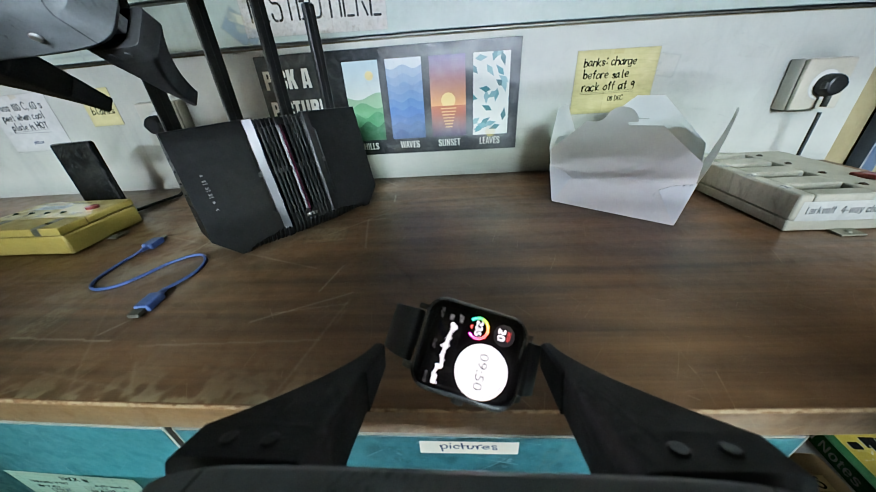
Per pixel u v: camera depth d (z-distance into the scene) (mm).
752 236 369
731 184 442
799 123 587
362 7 526
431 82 582
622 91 575
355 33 546
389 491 55
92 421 233
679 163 365
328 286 333
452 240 408
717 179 466
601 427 82
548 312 276
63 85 230
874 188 355
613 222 425
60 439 256
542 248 376
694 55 541
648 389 205
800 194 353
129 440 249
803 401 190
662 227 404
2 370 253
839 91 504
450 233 426
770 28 515
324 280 344
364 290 323
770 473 62
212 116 636
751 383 203
